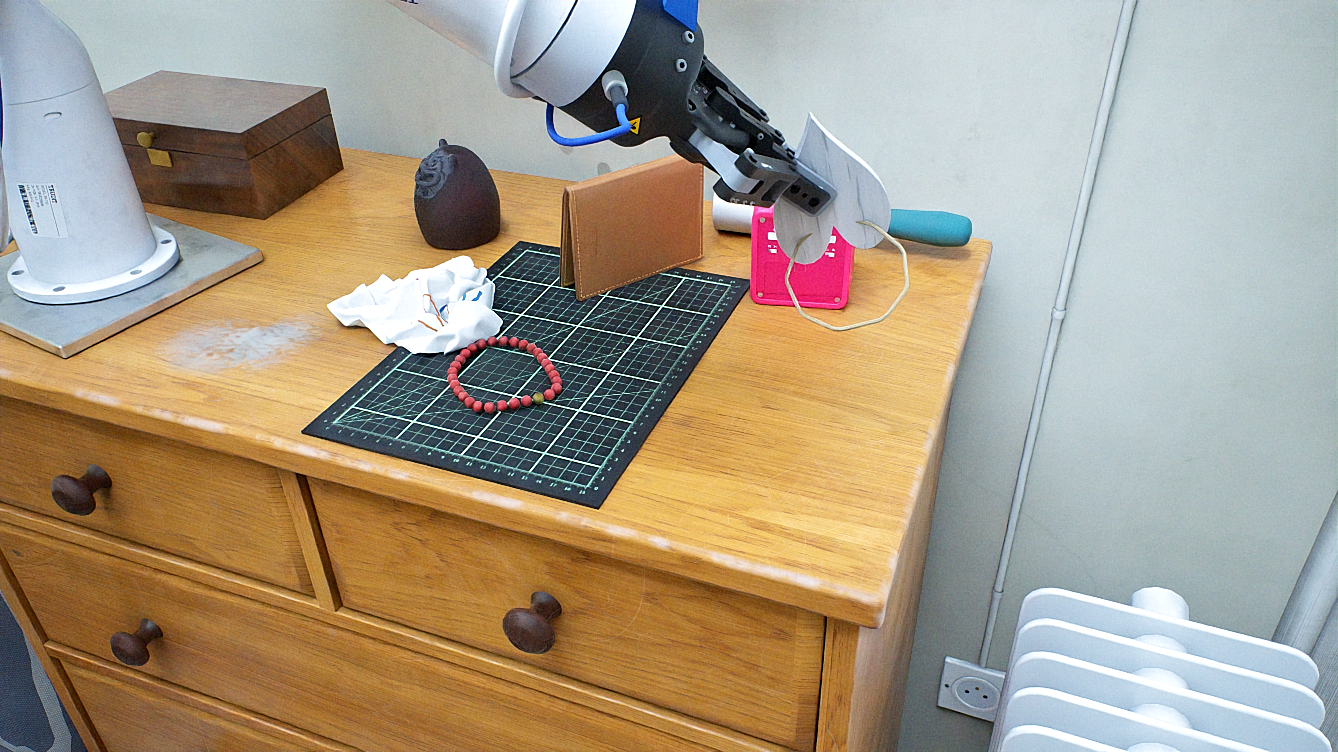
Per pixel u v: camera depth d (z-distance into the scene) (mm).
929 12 840
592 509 613
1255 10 756
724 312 798
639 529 597
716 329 777
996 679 1196
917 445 657
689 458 651
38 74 740
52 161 769
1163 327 907
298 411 705
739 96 563
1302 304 853
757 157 520
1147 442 972
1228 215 837
